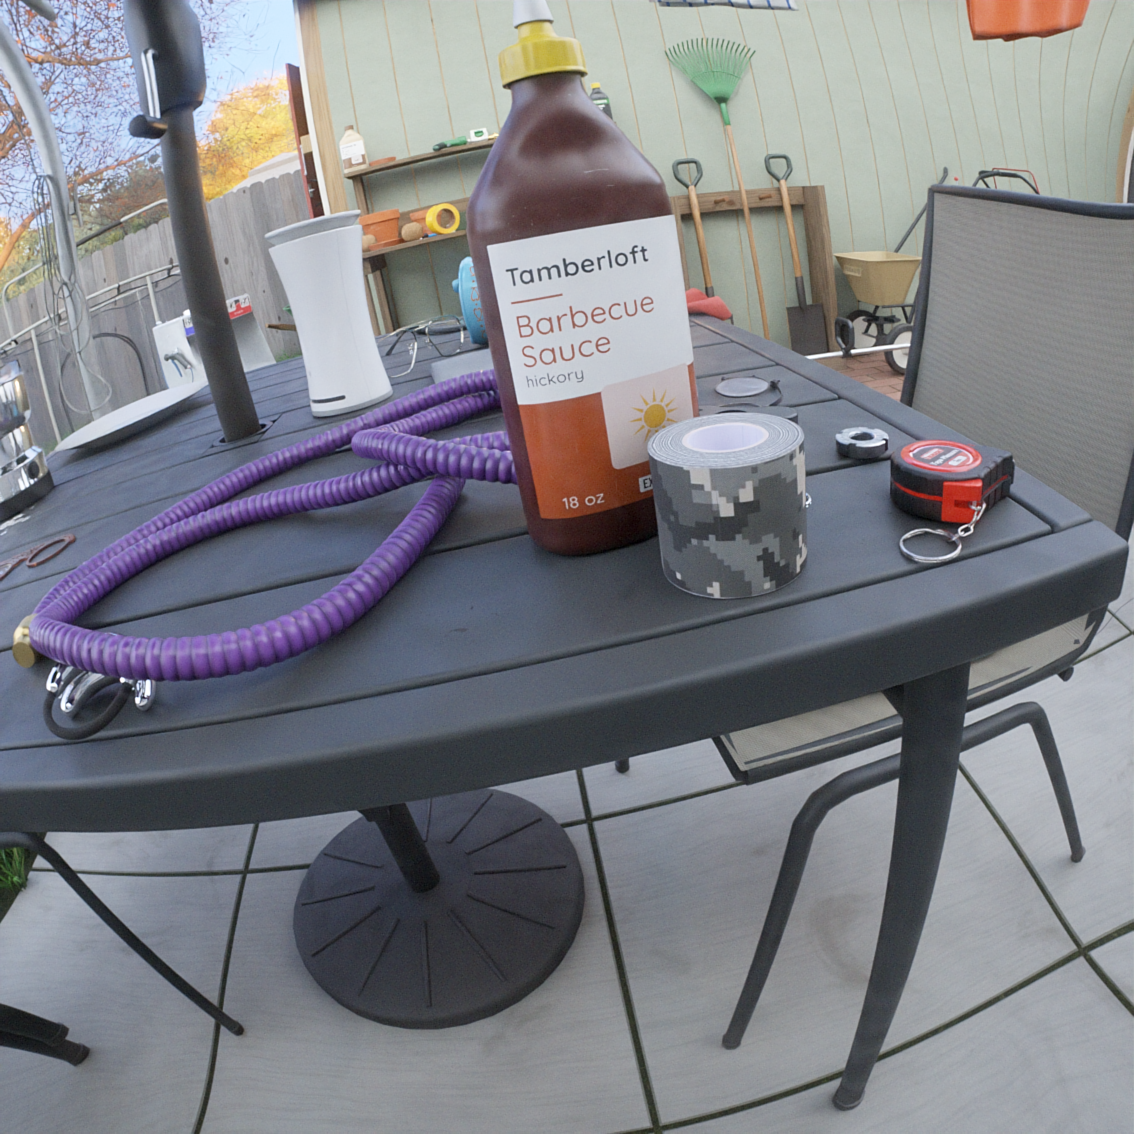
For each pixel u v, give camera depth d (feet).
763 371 1.673
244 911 3.173
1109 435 1.856
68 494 2.019
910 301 10.638
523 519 1.114
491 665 0.780
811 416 1.328
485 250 0.795
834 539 0.891
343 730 0.705
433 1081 2.255
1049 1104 1.648
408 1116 2.080
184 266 1.809
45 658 0.965
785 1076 2.041
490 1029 2.494
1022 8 4.115
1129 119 9.249
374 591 0.916
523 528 1.090
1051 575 0.717
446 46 8.151
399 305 9.763
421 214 8.594
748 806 3.405
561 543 0.952
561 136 0.749
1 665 0.968
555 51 0.707
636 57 8.544
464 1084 2.238
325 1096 2.154
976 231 2.400
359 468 1.515
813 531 0.920
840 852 3.012
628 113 8.938
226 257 18.720
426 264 9.564
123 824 0.693
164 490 1.719
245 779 0.679
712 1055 2.222
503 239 0.776
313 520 1.280
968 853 2.769
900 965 1.239
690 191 9.304
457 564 1.013
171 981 2.237
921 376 2.932
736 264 10.106
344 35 7.799
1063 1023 1.820
